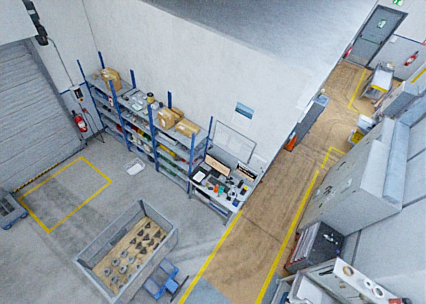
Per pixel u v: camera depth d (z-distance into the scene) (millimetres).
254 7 4356
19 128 3737
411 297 2268
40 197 4263
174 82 3403
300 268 3459
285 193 4956
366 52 9140
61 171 4667
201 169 4050
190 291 3568
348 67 9250
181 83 3319
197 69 2947
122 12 3138
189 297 3515
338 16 4600
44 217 4037
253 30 3627
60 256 3672
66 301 3308
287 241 4268
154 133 4007
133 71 3886
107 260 3593
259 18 4005
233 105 2958
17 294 3295
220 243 4100
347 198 3045
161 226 3930
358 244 3133
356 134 5813
